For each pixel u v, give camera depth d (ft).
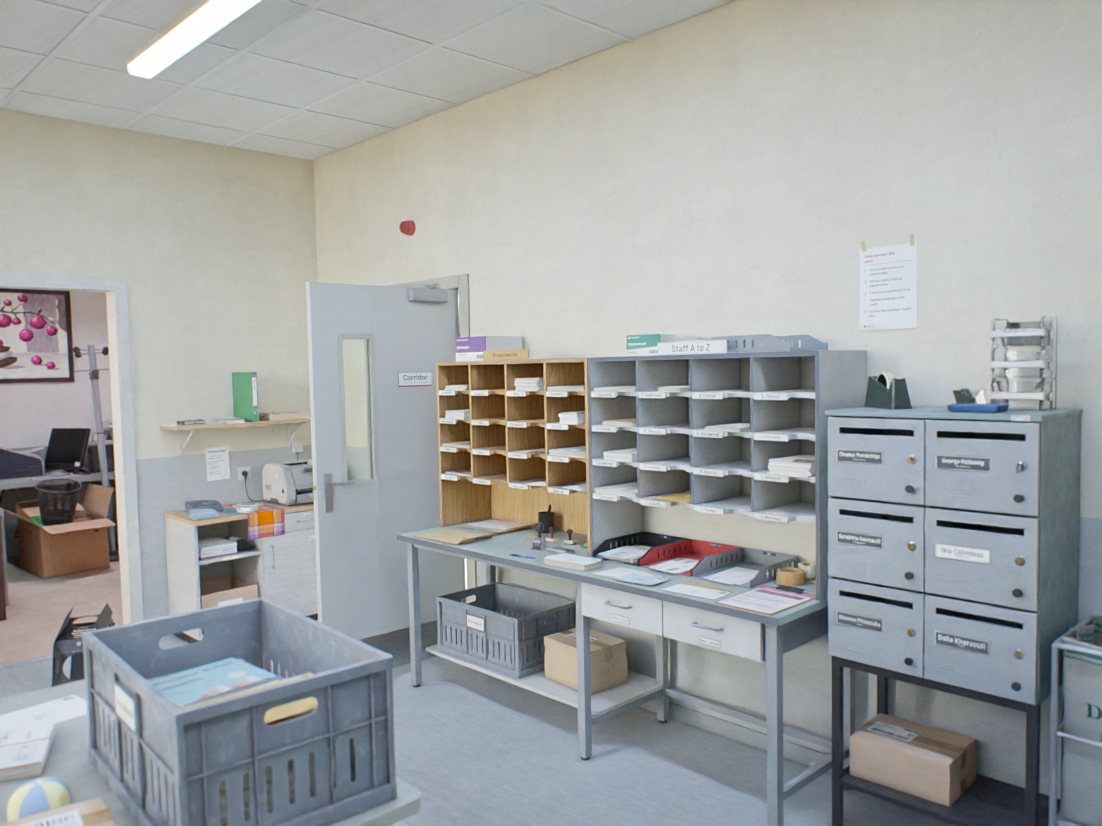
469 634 13.782
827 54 10.535
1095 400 8.692
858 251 10.392
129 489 16.917
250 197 18.494
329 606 14.420
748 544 11.653
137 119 16.063
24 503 24.181
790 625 9.500
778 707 9.343
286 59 13.171
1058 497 8.287
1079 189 8.689
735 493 11.566
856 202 10.375
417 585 14.240
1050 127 8.844
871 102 10.174
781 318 11.190
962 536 8.404
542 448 13.822
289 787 5.111
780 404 10.632
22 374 25.622
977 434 9.451
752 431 10.237
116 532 27.617
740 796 10.481
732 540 11.836
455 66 13.628
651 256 12.672
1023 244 9.086
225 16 10.985
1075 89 8.665
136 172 16.879
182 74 13.730
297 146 18.250
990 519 8.209
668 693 12.576
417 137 16.626
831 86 10.521
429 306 15.550
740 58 11.411
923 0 9.681
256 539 17.444
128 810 5.320
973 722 9.731
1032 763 8.124
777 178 11.118
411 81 14.292
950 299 9.653
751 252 11.456
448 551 13.202
